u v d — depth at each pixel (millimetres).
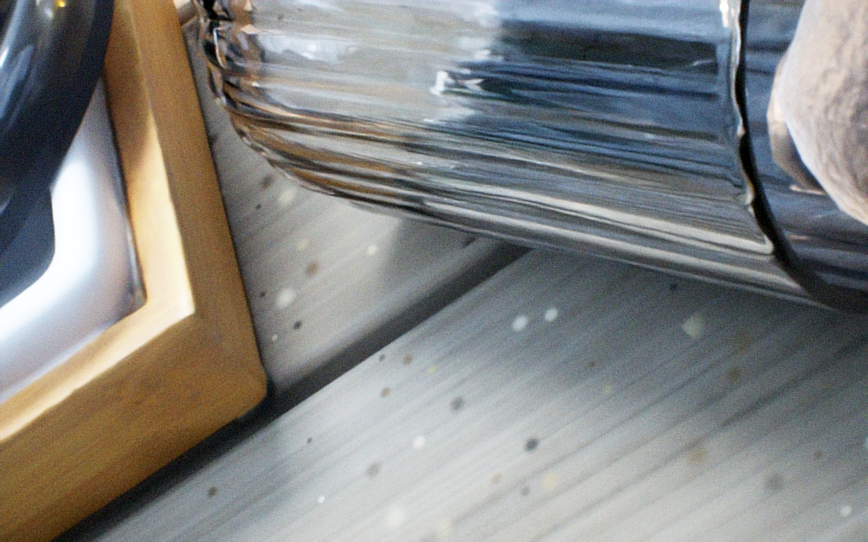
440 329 297
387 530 283
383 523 284
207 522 305
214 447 318
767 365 259
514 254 303
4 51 280
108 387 282
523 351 285
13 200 280
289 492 298
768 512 248
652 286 278
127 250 289
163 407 294
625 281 281
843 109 90
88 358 281
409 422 291
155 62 325
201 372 290
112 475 307
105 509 323
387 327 308
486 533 272
